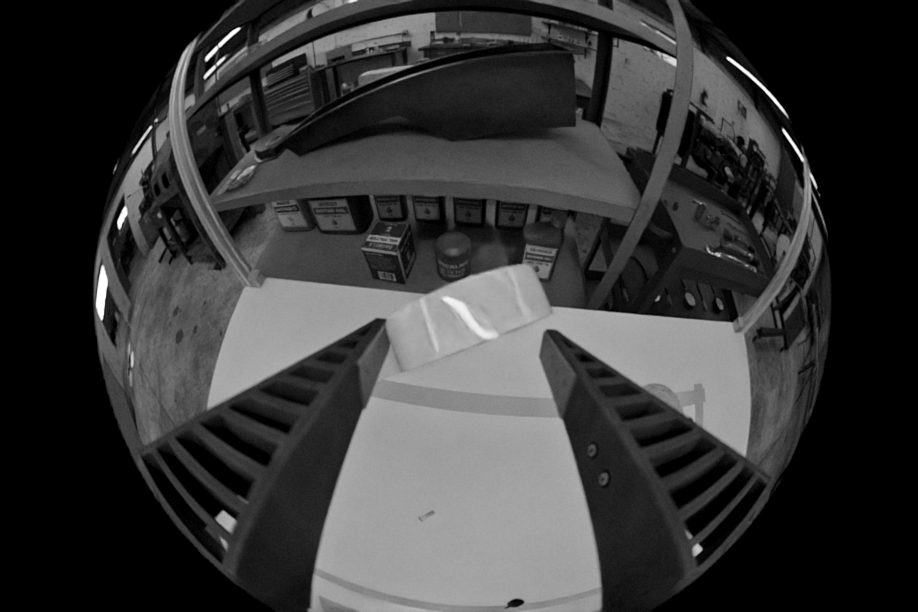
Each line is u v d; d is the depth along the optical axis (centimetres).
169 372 105.1
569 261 88.9
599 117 65.6
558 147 55.5
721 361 35.8
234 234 181.7
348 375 6.3
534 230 71.2
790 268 16.8
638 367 37.6
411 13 43.0
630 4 101.3
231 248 39.4
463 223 96.5
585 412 6.1
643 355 38.6
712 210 69.4
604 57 47.4
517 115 48.1
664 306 87.8
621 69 228.1
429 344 7.4
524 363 39.1
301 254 92.6
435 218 95.8
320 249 93.5
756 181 133.4
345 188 49.9
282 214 91.9
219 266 160.4
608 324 42.0
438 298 7.4
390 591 17.7
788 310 123.7
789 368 81.2
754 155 106.9
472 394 36.8
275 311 43.8
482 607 15.8
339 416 5.6
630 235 49.2
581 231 170.0
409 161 51.3
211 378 111.8
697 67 137.0
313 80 258.5
